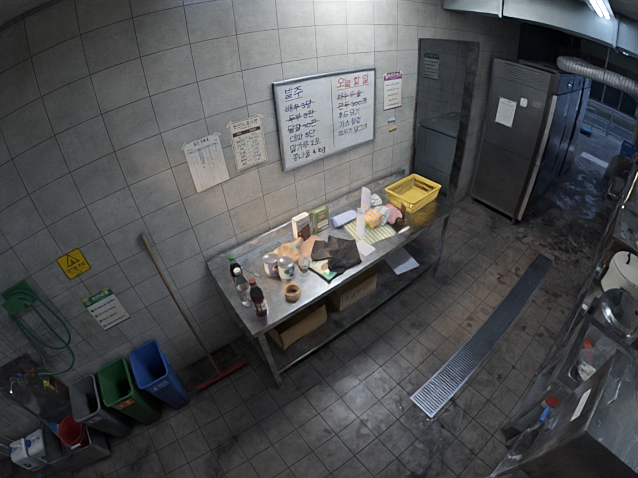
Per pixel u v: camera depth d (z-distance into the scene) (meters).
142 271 1.656
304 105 1.777
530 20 1.493
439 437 1.756
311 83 1.720
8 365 1.208
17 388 1.294
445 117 3.966
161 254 1.690
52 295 1.315
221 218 1.842
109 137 1.194
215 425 1.912
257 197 1.933
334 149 2.111
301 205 2.206
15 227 1.035
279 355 2.122
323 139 2.006
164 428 1.866
